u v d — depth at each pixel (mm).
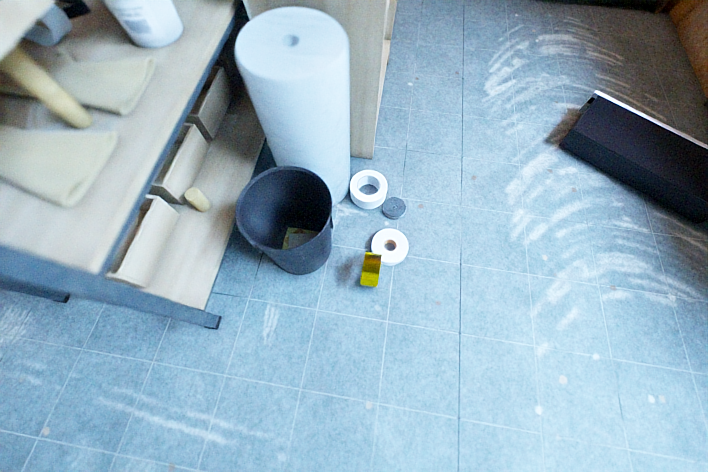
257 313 861
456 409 763
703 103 1203
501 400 772
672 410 763
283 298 879
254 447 730
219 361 809
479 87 1239
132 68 570
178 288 759
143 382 788
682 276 908
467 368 803
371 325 848
